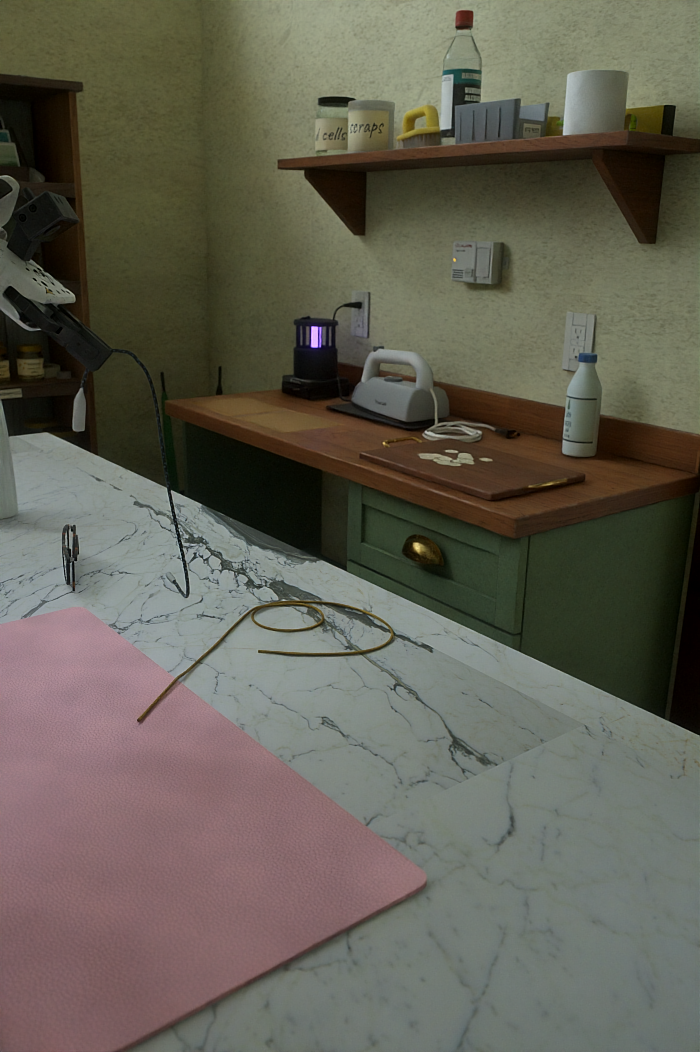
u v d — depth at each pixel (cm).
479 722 83.3
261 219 265.3
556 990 53.9
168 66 271.1
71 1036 49.8
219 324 294.3
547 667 94.0
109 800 70.4
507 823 69.1
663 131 154.7
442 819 69.4
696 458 164.7
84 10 253.4
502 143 164.3
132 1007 51.7
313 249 247.9
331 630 101.8
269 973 54.7
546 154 164.9
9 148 234.5
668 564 168.2
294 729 81.6
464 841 67.0
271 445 190.2
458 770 75.8
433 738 80.5
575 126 154.4
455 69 176.7
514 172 188.8
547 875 63.5
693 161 157.3
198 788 72.1
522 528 139.9
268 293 268.8
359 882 62.0
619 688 168.9
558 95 177.0
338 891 61.1
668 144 150.3
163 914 58.8
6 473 136.7
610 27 165.6
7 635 98.2
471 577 153.5
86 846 65.1
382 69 214.8
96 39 257.2
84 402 105.9
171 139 277.2
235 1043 50.0
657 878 63.4
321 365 230.8
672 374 167.5
